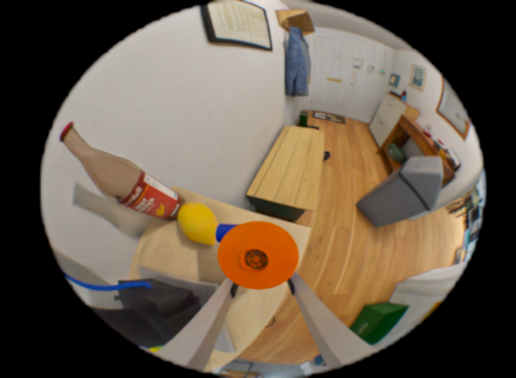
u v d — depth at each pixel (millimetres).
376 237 792
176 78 142
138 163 168
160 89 131
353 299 515
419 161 384
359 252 759
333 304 535
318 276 717
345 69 1056
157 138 189
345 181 1162
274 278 65
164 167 232
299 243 158
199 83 202
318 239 891
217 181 458
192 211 143
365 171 1203
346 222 930
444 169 258
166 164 235
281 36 295
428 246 488
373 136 1603
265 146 846
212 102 279
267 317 96
